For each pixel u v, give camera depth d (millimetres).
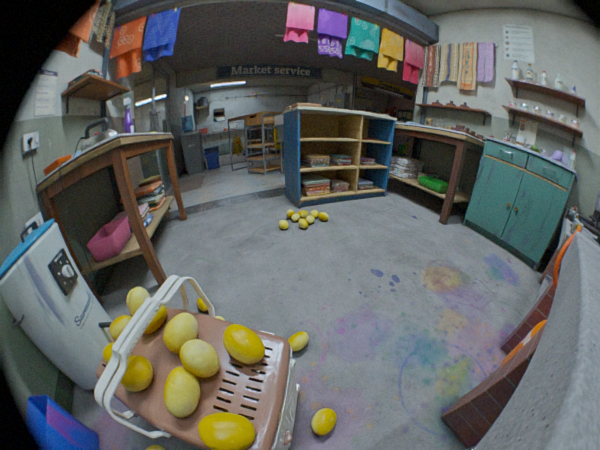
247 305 836
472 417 359
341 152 1960
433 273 1084
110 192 925
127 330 210
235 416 221
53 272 191
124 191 536
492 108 1308
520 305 863
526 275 1099
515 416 56
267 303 856
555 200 863
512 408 67
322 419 440
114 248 630
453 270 1115
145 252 717
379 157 2027
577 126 585
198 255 1115
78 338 264
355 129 1652
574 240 183
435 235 1475
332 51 1296
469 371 598
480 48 980
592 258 112
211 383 281
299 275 1023
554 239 1181
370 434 450
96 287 688
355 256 1184
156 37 490
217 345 345
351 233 1411
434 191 1752
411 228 1542
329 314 830
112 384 140
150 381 224
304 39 1113
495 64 1002
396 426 466
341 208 1789
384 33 1266
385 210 1817
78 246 550
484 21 733
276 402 291
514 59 797
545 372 62
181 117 3287
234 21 1234
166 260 1051
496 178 1262
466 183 1931
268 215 1613
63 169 262
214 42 1656
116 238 641
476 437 340
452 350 682
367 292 946
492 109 1314
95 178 701
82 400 242
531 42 511
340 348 700
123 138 430
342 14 1012
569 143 771
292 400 424
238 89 5315
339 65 3567
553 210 898
